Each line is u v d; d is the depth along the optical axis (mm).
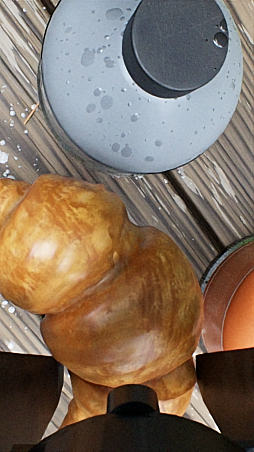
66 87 184
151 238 144
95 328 130
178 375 153
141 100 177
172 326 133
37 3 232
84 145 199
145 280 133
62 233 125
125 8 172
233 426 124
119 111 181
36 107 238
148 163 201
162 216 264
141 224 262
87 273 128
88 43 176
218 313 244
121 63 172
